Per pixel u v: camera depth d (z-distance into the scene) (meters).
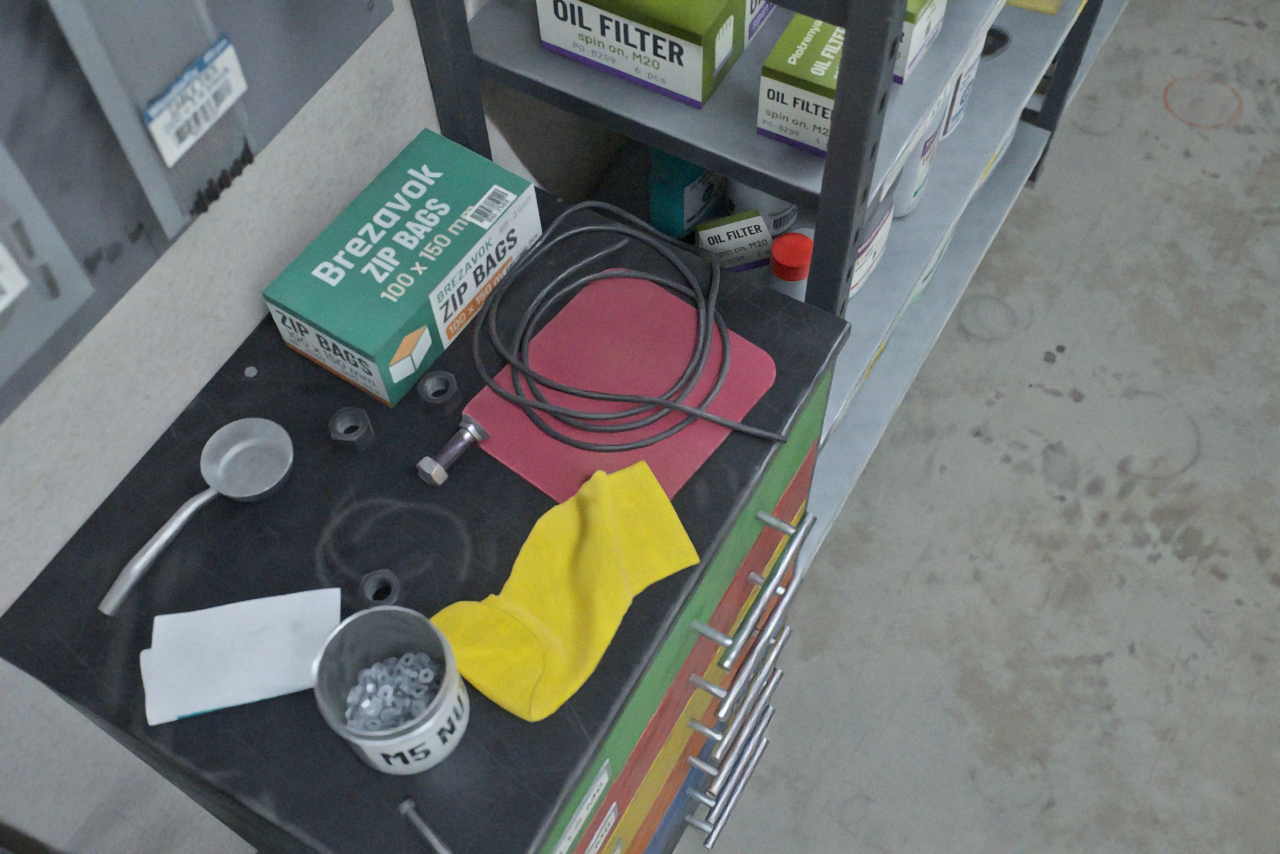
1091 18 1.914
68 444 0.938
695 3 1.040
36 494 0.931
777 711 1.776
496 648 0.904
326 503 0.985
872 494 1.938
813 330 1.051
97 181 0.830
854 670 1.802
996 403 2.011
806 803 1.713
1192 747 1.735
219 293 1.016
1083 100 2.319
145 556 0.938
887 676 1.796
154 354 0.979
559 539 0.953
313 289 0.995
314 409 1.028
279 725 0.899
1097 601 1.842
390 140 1.138
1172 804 1.699
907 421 1.999
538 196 1.130
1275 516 1.900
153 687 0.897
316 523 0.977
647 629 0.926
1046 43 1.665
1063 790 1.712
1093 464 1.952
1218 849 1.670
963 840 1.683
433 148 1.063
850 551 1.892
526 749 0.885
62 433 0.927
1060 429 1.984
